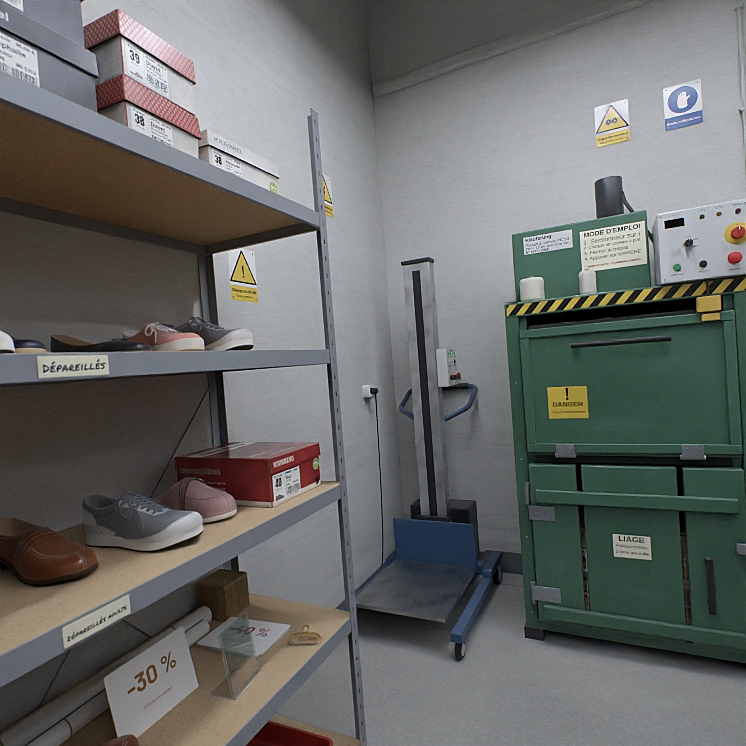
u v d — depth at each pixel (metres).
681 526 1.914
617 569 1.928
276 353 1.207
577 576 1.996
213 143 1.112
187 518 1.006
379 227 2.972
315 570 2.159
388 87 2.902
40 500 1.159
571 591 2.009
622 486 1.903
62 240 1.241
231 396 1.752
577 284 2.072
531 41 2.557
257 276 1.919
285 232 1.499
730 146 2.225
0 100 0.689
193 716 1.078
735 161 2.220
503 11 2.628
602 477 1.933
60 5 0.809
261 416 1.892
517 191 2.648
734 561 1.756
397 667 1.997
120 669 1.038
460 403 2.856
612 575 1.937
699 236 1.748
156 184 1.101
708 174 2.267
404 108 2.907
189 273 1.609
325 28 2.516
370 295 2.808
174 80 1.020
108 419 1.325
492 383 2.766
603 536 1.944
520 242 2.165
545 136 2.570
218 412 1.681
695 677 1.804
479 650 2.070
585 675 1.861
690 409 1.803
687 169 2.302
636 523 1.889
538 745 1.547
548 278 2.122
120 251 1.387
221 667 1.251
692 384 1.796
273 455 1.282
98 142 0.890
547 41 2.540
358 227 2.721
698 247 1.751
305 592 2.083
